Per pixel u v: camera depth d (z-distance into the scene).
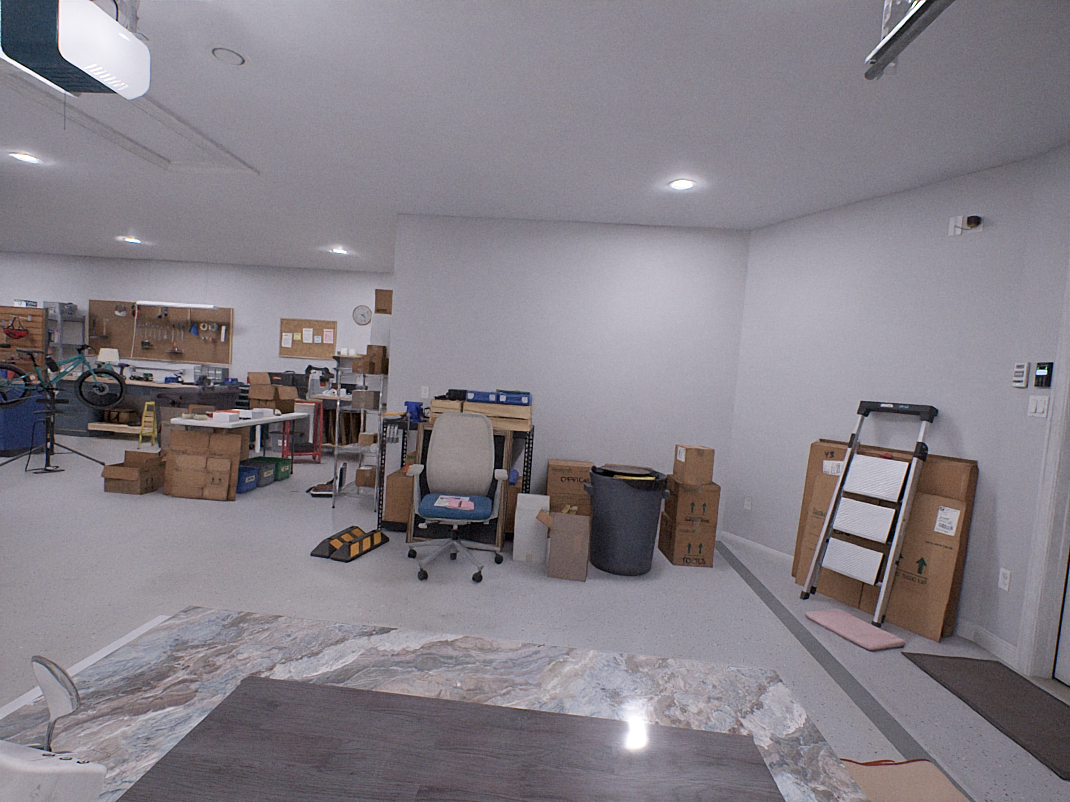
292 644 1.088
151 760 0.754
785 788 0.785
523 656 1.104
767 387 4.485
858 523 3.463
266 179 4.257
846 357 3.895
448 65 2.495
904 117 2.671
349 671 1.006
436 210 4.766
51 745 0.769
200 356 8.353
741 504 4.682
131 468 5.040
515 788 0.748
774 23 2.059
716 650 2.821
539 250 4.850
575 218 4.716
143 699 0.884
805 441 4.161
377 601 3.126
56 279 8.501
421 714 0.894
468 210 4.700
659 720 0.924
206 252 7.472
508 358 4.931
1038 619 2.759
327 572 3.507
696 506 4.082
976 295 3.204
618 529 3.786
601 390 4.879
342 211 5.001
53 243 7.596
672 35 2.171
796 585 3.871
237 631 1.124
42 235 7.086
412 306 4.976
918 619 3.199
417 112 2.972
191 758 0.762
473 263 4.906
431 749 0.813
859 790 0.791
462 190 4.195
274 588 3.205
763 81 2.447
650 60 2.349
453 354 4.971
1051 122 2.623
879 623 3.203
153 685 0.923
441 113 2.965
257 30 2.330
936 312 3.389
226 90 2.875
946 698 2.513
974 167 3.172
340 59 2.508
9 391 6.219
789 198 3.879
